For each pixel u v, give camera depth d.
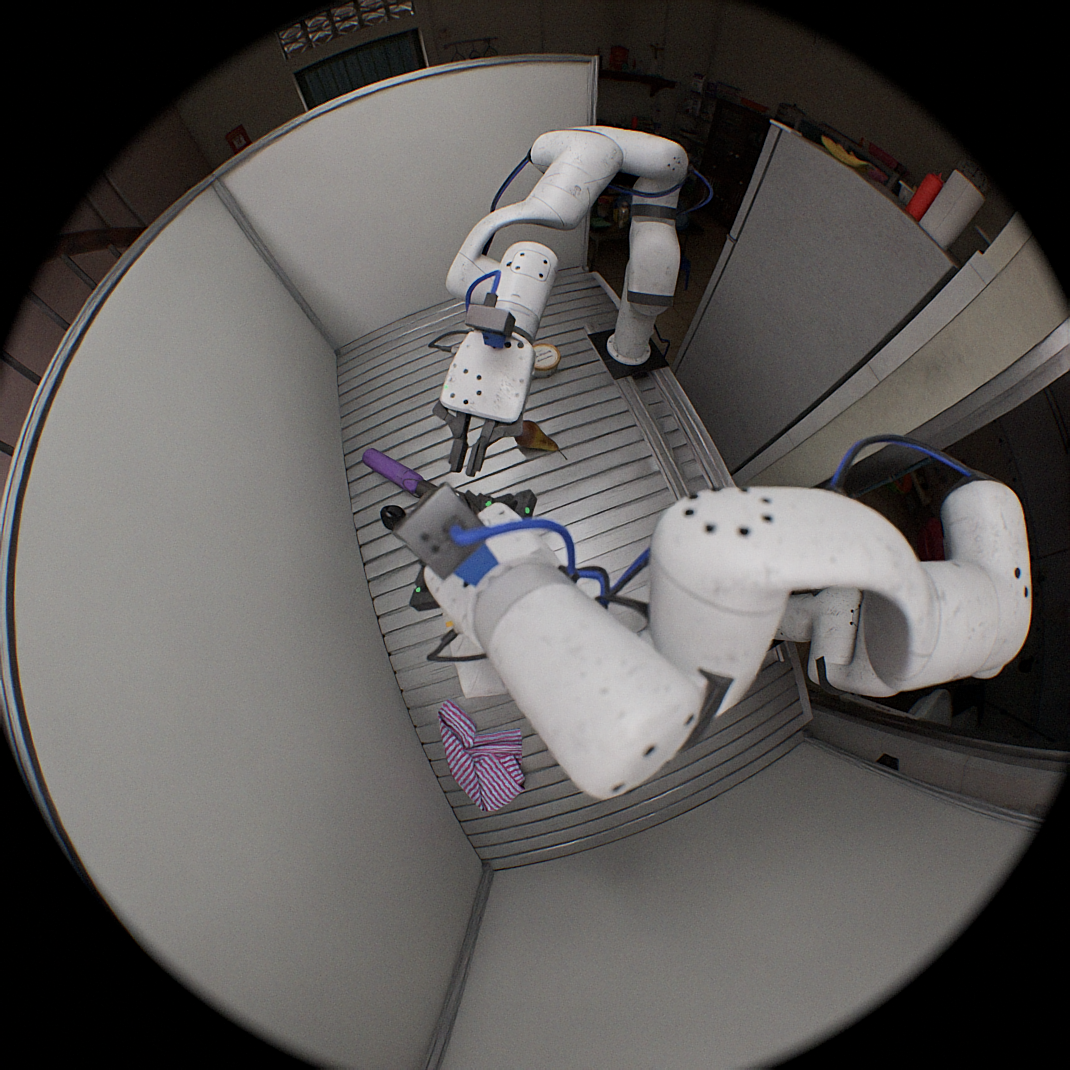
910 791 0.252
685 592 0.132
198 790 0.155
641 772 0.121
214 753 0.205
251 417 0.459
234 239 0.344
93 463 0.126
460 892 0.457
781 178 0.404
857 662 0.320
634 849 0.565
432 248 0.739
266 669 0.354
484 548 0.200
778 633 0.553
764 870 0.332
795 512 0.120
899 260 0.280
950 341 0.246
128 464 0.182
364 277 0.734
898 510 1.616
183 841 0.096
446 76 0.226
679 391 0.811
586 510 0.793
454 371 0.352
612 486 0.803
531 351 0.355
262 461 0.479
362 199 0.492
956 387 0.279
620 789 0.120
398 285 0.819
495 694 0.707
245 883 0.127
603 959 0.262
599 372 0.874
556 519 0.791
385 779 0.495
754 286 0.772
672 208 0.386
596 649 0.145
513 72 0.250
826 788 0.438
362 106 0.233
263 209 0.359
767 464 1.036
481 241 0.321
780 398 0.923
